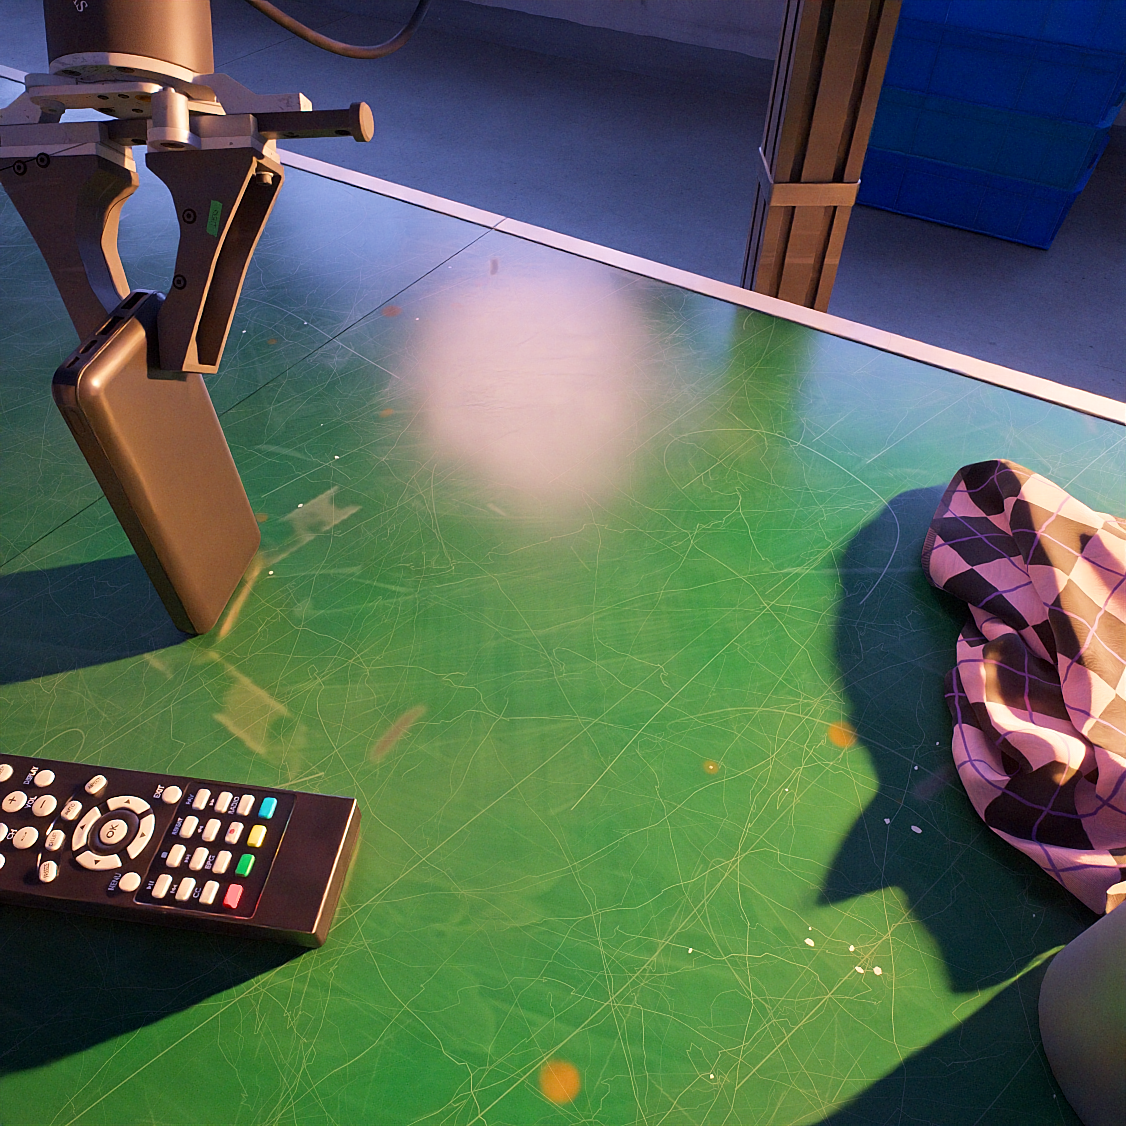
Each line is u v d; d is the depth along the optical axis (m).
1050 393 0.516
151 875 0.302
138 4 0.298
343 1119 0.270
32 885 0.300
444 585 0.420
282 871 0.303
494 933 0.308
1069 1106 0.271
